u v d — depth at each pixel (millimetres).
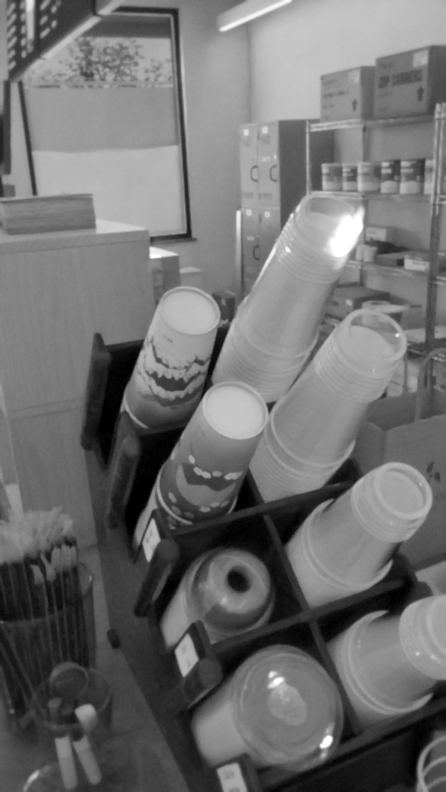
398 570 717
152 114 5610
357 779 726
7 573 809
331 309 4588
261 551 746
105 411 898
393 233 4252
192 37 5487
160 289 5631
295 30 5033
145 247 1175
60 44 2896
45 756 840
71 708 731
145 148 5666
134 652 906
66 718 727
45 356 1156
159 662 784
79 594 870
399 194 3671
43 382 1168
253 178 5087
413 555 1184
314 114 5011
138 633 860
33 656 858
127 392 775
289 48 5147
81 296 1152
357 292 4519
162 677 784
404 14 4001
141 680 898
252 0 4860
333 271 639
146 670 857
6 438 1503
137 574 803
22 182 5263
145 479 834
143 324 1214
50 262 1115
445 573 1100
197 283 5762
